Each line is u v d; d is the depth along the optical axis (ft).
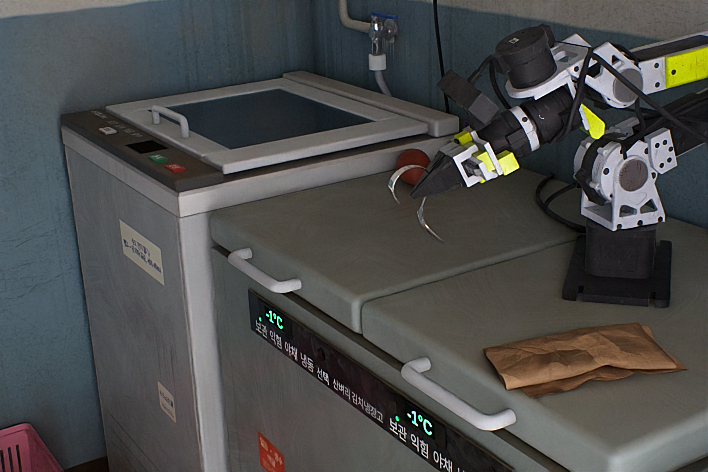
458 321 4.172
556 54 4.197
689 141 4.336
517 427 3.627
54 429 8.014
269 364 5.324
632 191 4.296
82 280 7.803
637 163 4.260
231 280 5.508
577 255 4.688
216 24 7.817
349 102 7.093
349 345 4.546
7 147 7.244
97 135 6.611
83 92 7.421
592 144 4.358
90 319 7.678
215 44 7.856
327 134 6.323
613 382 3.658
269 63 8.139
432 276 4.635
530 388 3.630
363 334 4.423
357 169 6.220
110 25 7.394
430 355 4.004
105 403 7.808
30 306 7.644
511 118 4.120
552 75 4.050
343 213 5.461
